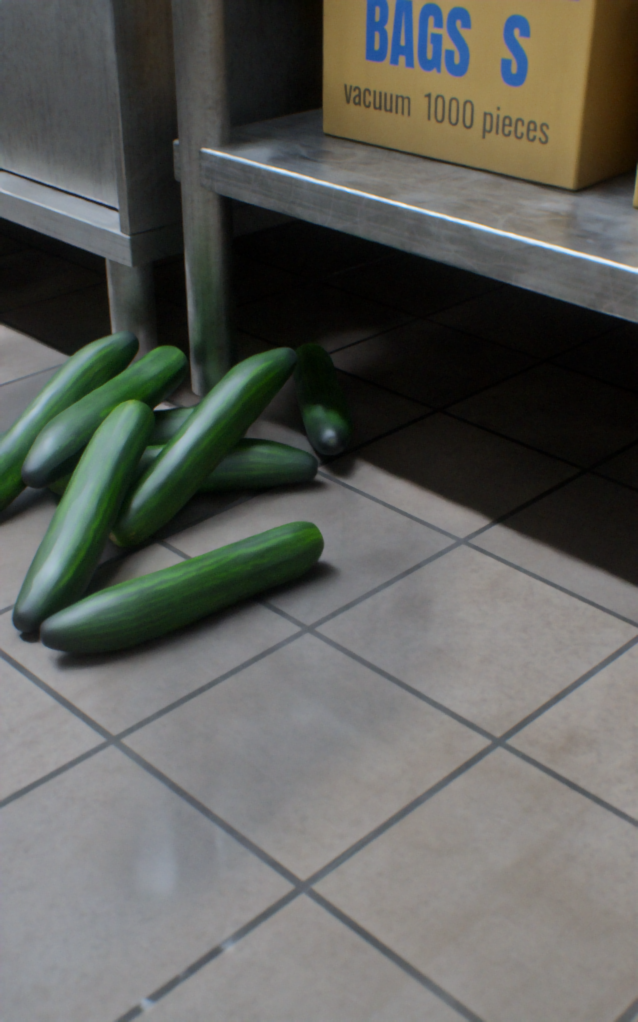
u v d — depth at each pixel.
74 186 1.035
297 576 0.817
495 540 0.872
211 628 0.780
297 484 0.940
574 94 0.766
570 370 1.125
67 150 1.024
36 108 1.034
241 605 0.802
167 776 0.663
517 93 0.792
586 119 0.772
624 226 0.734
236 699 0.719
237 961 0.559
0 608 0.797
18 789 0.654
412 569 0.839
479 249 0.740
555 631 0.779
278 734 0.693
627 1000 0.542
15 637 0.770
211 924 0.578
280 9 0.977
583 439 1.007
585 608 0.800
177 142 0.904
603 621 0.788
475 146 0.830
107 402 0.889
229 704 0.715
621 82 0.788
